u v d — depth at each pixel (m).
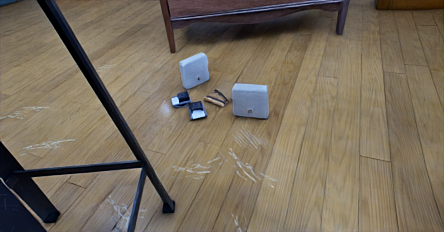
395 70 1.186
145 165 0.613
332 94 1.096
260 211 0.730
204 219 0.727
